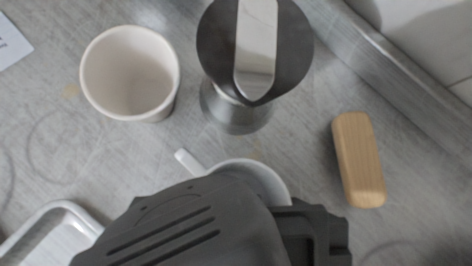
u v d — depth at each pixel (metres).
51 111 0.354
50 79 0.360
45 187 0.341
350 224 0.357
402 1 0.288
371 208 0.361
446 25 0.277
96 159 0.349
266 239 0.076
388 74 0.346
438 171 0.373
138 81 0.363
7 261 0.321
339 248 0.237
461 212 0.367
